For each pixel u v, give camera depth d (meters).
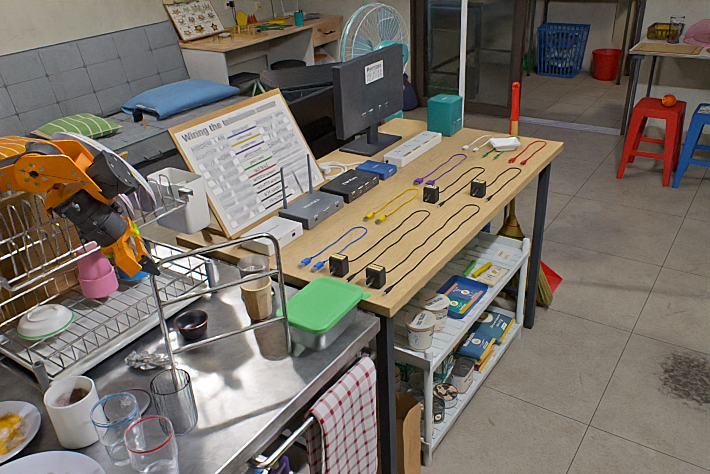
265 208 1.753
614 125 4.761
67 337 1.299
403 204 1.827
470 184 1.935
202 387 1.168
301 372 1.191
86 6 4.126
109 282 1.369
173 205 1.419
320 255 1.588
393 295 1.409
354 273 1.486
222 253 1.633
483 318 2.436
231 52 5.193
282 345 1.268
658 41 3.929
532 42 6.051
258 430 1.064
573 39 5.840
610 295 2.762
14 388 1.192
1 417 1.115
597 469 1.934
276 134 1.851
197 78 4.700
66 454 0.999
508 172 2.004
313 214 1.715
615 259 3.030
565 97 5.481
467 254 2.345
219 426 1.077
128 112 4.113
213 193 1.641
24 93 3.679
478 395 2.248
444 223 1.710
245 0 5.281
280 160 1.837
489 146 2.223
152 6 4.543
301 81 3.522
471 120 5.046
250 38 4.696
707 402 2.160
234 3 5.187
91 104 4.016
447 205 1.810
